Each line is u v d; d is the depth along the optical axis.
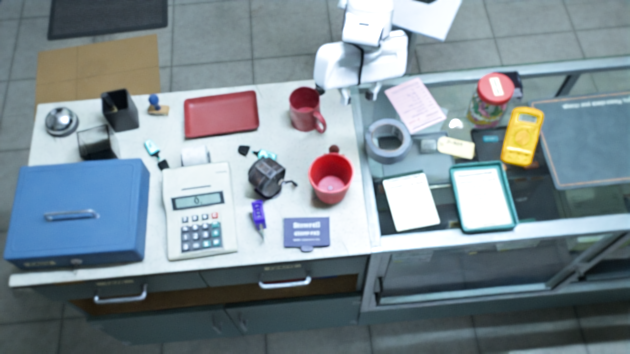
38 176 1.349
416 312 1.957
